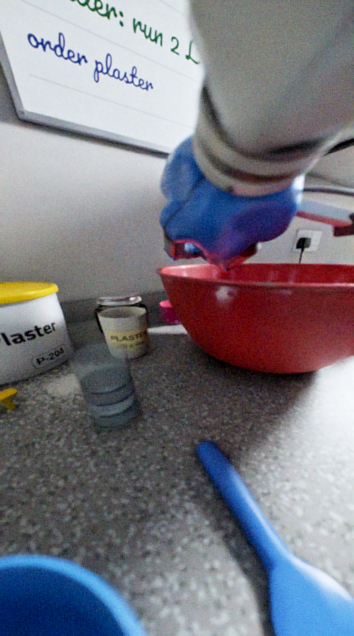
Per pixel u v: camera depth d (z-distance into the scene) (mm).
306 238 673
